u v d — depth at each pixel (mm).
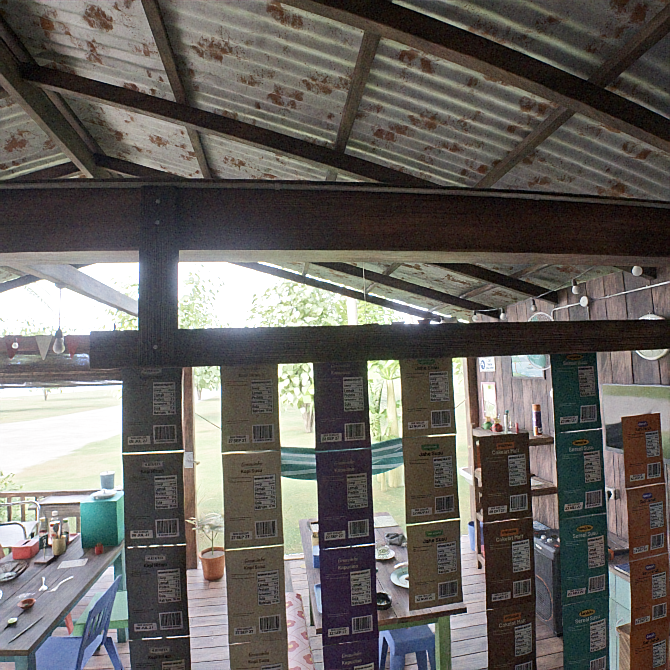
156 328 431
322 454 499
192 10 1362
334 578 484
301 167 2305
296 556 3960
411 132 1761
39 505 3243
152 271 436
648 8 974
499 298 3677
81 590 1984
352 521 493
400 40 1140
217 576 3515
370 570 493
